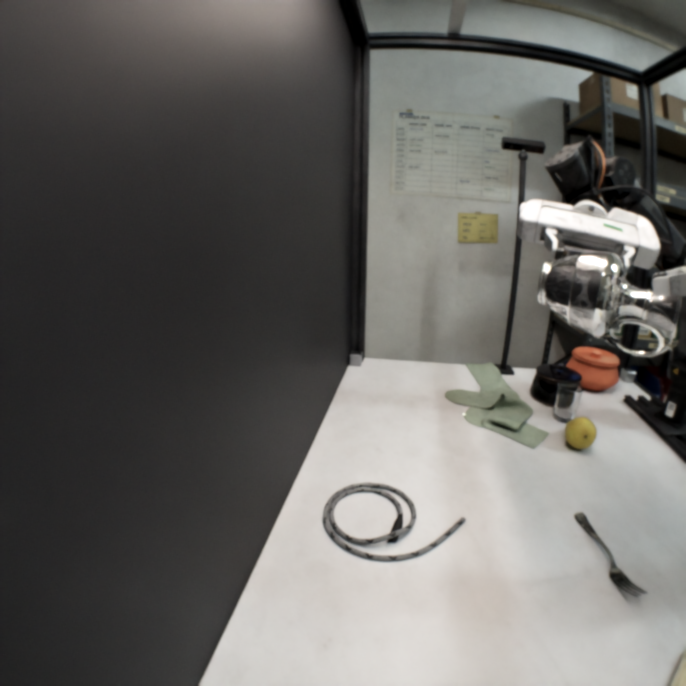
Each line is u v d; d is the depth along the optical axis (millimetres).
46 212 127
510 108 1479
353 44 802
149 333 217
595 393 886
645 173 792
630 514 448
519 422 720
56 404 143
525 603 339
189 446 270
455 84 1487
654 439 642
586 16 1180
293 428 560
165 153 208
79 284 155
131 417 202
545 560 398
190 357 269
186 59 202
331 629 325
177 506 250
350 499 538
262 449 431
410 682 262
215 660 274
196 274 268
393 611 348
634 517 440
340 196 800
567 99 1400
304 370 606
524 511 494
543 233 436
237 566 356
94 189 155
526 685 238
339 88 693
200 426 287
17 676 72
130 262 193
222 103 265
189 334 266
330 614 344
